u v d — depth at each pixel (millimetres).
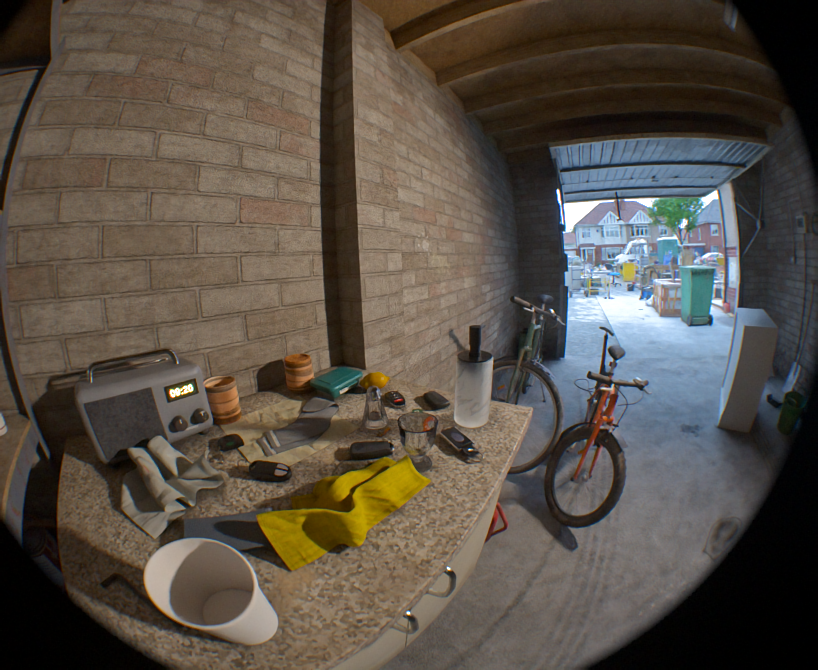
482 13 826
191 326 521
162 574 70
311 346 782
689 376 1349
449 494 285
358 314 815
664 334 2553
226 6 476
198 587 89
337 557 187
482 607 388
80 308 322
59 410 240
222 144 566
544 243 2824
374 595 135
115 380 287
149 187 439
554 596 320
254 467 322
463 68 1377
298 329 750
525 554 597
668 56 614
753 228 870
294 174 739
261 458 366
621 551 362
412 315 1197
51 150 232
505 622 282
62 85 200
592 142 1477
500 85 1582
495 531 724
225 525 197
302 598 124
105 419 241
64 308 292
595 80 1163
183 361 421
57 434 217
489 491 276
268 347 674
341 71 808
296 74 717
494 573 546
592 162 1874
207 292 555
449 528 224
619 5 489
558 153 1835
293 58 700
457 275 1575
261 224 665
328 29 803
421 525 235
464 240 1672
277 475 316
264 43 610
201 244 544
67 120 246
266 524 197
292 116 721
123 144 375
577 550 502
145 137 413
